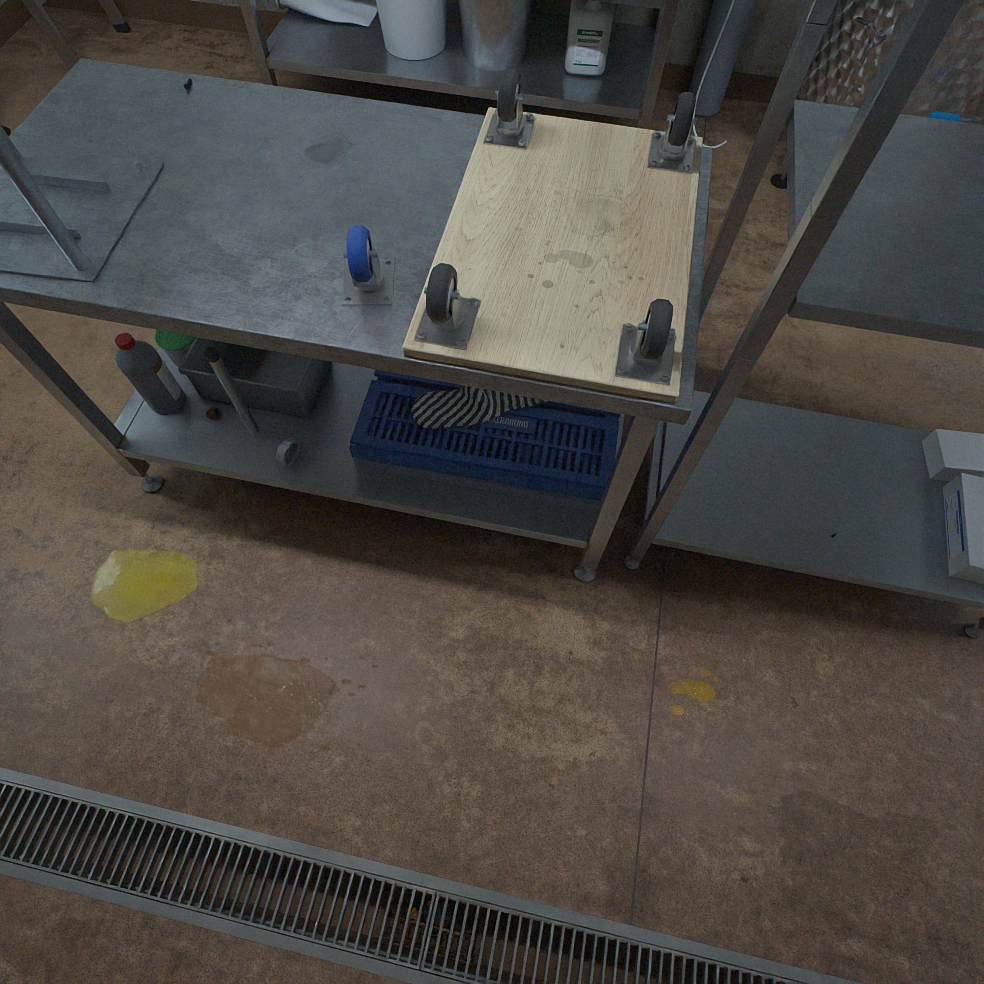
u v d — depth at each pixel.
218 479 1.778
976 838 1.386
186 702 1.499
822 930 1.305
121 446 1.567
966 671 1.554
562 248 1.052
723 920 1.311
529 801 1.409
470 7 2.133
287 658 1.549
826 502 1.540
